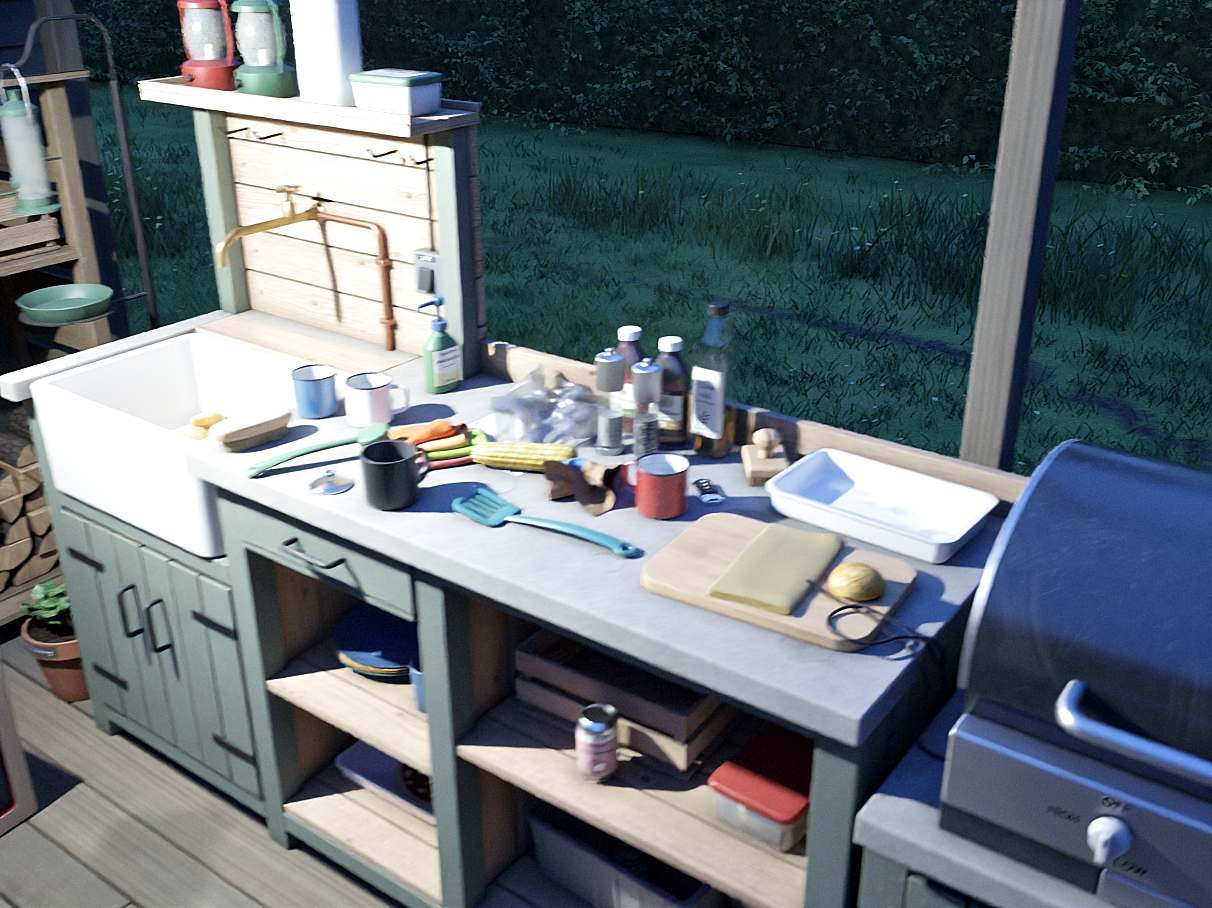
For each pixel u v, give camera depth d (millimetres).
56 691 2942
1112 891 1333
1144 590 1295
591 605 1655
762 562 1702
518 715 2082
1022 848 1389
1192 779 1279
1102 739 1240
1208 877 1256
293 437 2179
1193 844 1254
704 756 1974
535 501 1943
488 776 2154
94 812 2591
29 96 3354
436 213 2397
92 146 3252
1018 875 1384
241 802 2619
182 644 2450
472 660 2030
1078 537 1356
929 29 9985
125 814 2585
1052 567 1346
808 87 10571
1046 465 1456
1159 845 1278
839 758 1515
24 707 2932
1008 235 1798
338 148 2502
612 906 2140
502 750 1996
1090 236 7678
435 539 1828
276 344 2639
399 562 1916
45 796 2638
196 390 2762
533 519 1853
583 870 2154
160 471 2248
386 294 2544
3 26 3248
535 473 2038
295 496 1968
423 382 2427
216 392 2730
